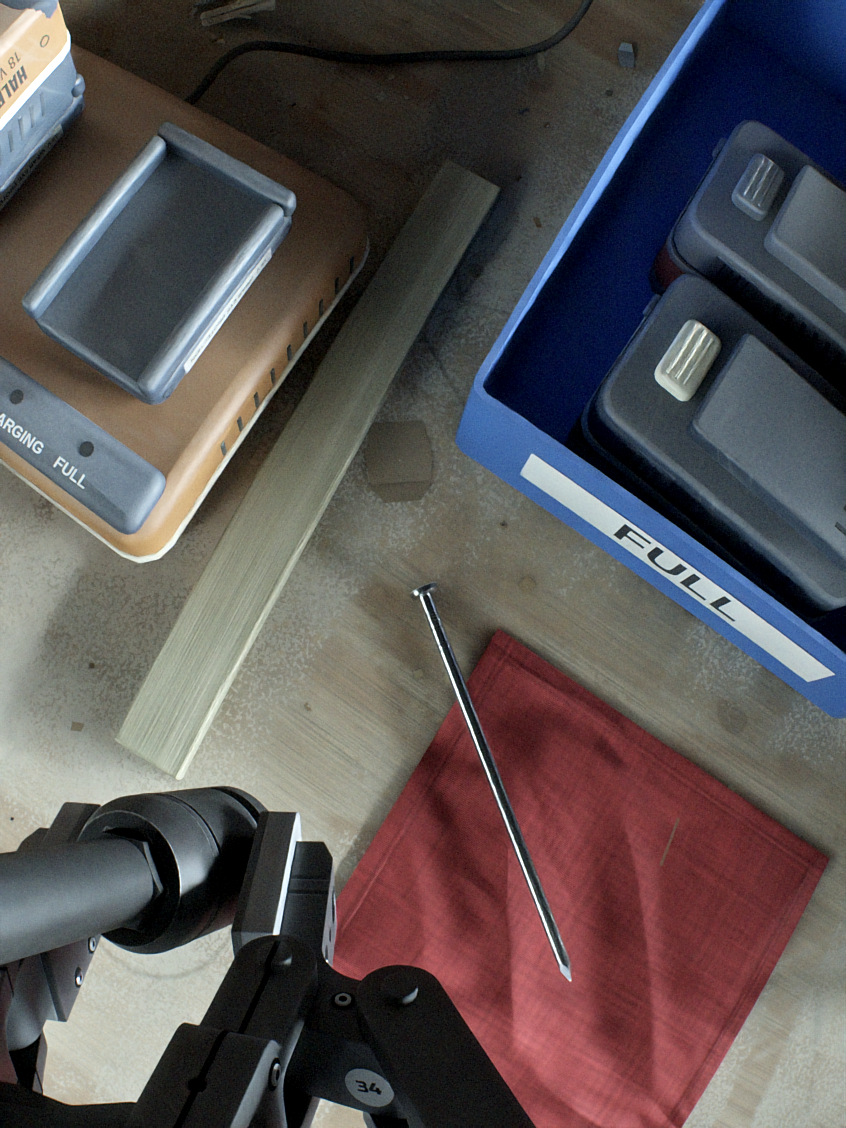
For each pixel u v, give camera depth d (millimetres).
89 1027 351
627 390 353
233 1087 102
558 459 354
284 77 441
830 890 384
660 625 401
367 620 392
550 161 442
